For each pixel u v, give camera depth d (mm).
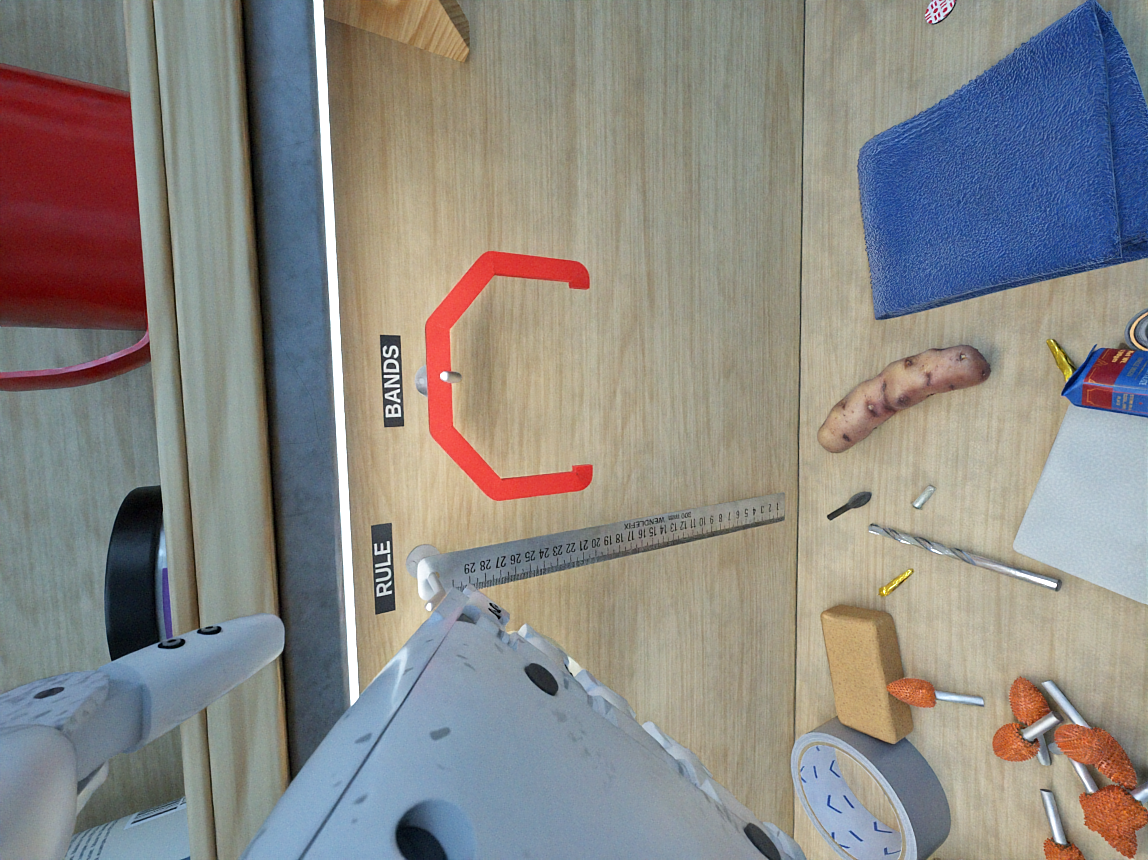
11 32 205
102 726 68
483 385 317
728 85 412
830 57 438
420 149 290
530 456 337
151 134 121
